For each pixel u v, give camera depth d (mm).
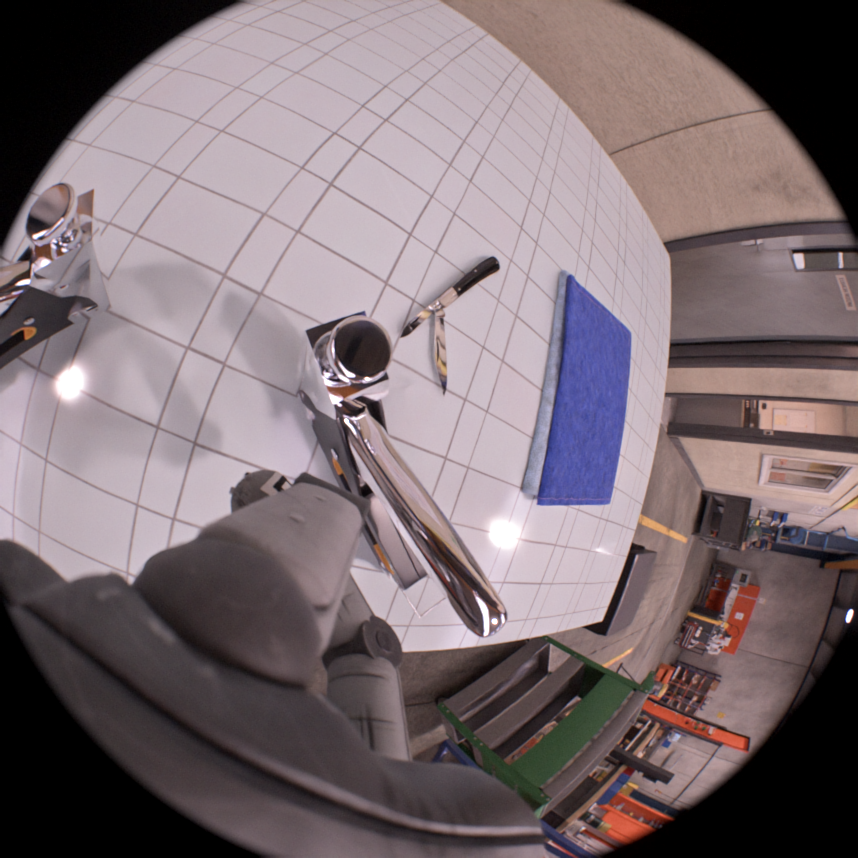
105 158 97
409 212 241
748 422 2050
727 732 1293
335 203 206
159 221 139
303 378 165
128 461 146
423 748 1226
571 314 336
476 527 301
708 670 6241
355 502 72
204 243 161
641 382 501
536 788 635
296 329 203
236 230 171
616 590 1305
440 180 255
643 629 3079
